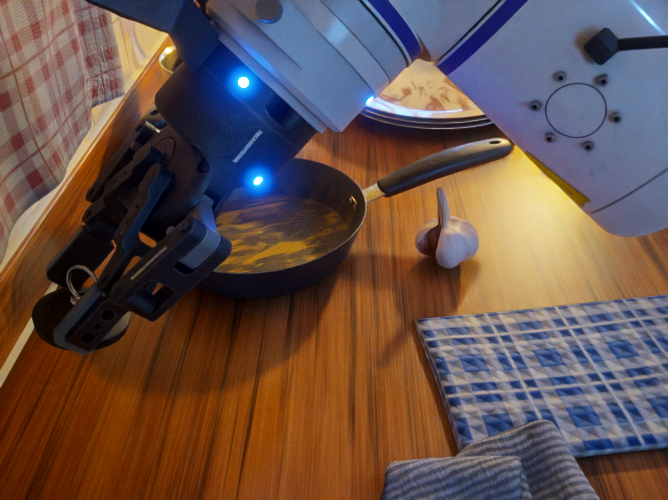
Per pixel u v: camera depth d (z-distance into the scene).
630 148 0.306
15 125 0.427
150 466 0.439
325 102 0.310
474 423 0.451
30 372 0.513
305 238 0.641
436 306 0.560
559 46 0.294
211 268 0.309
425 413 0.467
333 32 0.294
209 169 0.315
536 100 0.311
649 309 0.541
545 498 0.395
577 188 0.337
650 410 0.453
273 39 0.289
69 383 0.502
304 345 0.527
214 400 0.484
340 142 0.815
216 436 0.457
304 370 0.505
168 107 0.315
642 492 0.409
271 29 0.287
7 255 0.536
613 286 0.572
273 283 0.555
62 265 0.379
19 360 0.524
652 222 0.323
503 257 0.612
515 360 0.500
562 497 0.389
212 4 0.311
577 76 0.297
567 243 0.626
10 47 0.412
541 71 0.301
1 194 0.420
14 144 0.430
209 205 0.323
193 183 0.316
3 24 0.404
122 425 0.468
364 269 0.605
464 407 0.462
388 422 0.462
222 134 0.311
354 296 0.574
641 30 0.293
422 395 0.481
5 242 0.414
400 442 0.448
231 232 0.654
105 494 0.422
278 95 0.310
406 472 0.409
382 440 0.449
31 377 0.509
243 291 0.563
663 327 0.522
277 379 0.499
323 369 0.505
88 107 0.545
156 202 0.327
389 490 0.405
